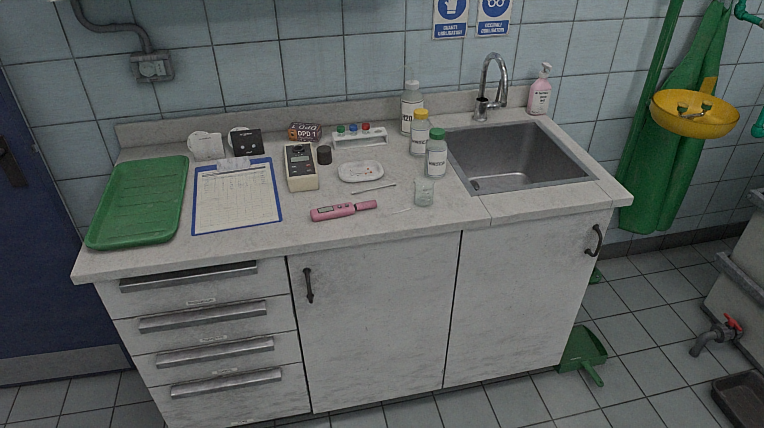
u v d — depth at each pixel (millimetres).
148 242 1184
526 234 1399
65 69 1408
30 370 1832
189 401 1522
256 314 1308
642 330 2112
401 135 1635
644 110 1840
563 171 1564
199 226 1245
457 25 1588
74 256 1567
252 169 1460
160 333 1321
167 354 1368
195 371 1443
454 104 1745
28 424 1754
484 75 1641
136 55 1398
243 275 1218
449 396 1867
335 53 1562
